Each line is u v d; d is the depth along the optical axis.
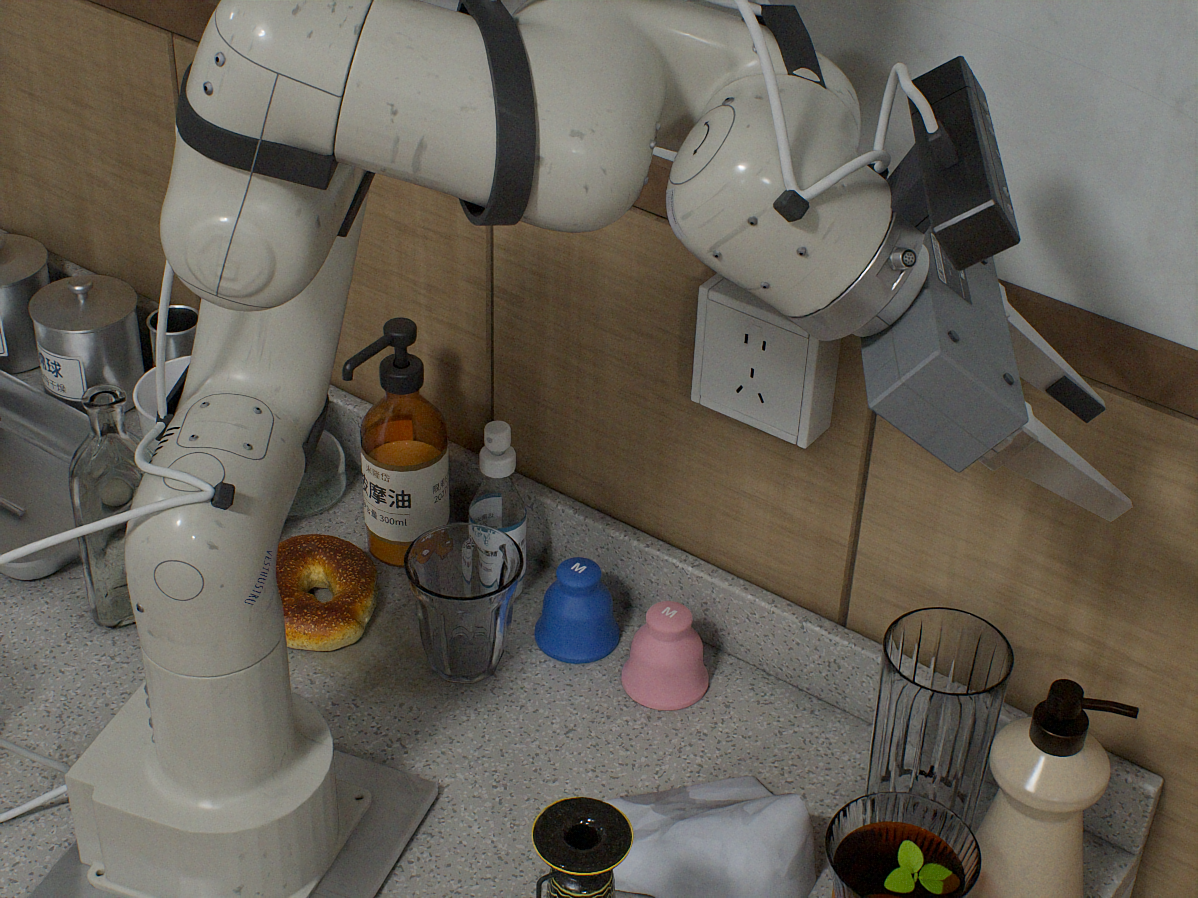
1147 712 1.148
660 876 1.119
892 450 1.170
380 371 1.313
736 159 0.816
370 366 1.438
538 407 1.346
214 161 0.841
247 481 1.000
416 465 1.332
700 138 0.837
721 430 1.249
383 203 1.341
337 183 0.899
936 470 1.156
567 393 1.321
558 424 1.342
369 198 1.348
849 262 0.837
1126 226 1.005
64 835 1.172
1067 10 0.967
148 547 0.976
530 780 1.221
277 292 0.876
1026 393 1.090
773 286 0.848
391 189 1.329
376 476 1.342
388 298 1.387
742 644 1.309
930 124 0.808
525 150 0.807
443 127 0.813
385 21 0.813
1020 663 1.190
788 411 1.165
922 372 0.836
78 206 1.568
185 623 0.998
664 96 0.869
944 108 0.853
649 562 1.326
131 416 1.530
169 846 1.077
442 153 0.820
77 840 1.126
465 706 1.274
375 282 1.388
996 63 1.005
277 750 1.082
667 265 1.208
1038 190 1.027
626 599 1.360
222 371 1.056
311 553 1.353
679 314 1.222
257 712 1.052
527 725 1.261
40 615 1.334
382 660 1.308
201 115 0.829
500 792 1.212
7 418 1.519
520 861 1.166
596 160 0.814
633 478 1.322
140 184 1.502
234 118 0.823
